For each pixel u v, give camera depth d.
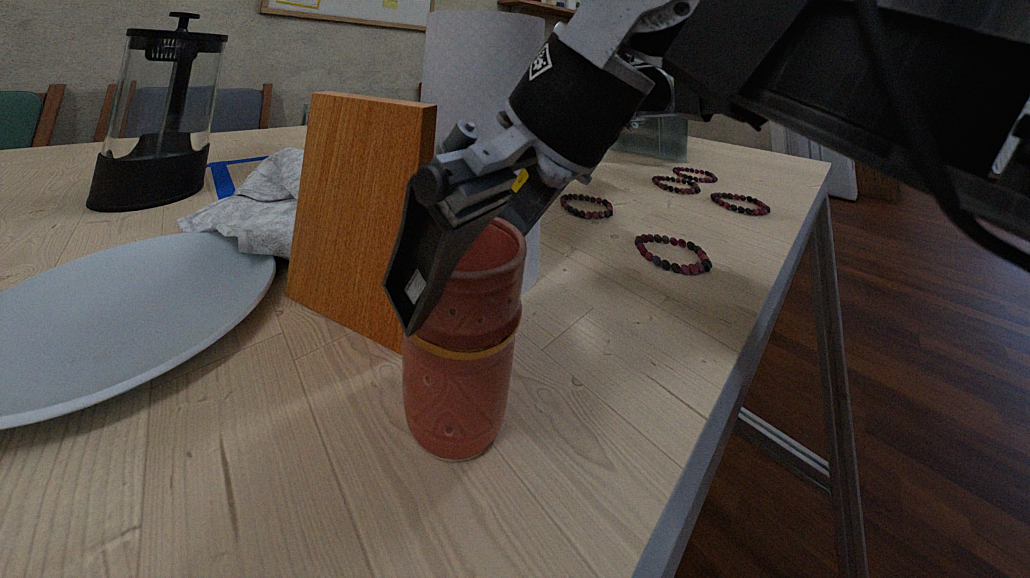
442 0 1.868
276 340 0.223
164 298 0.244
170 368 0.184
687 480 0.166
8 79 0.916
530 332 0.241
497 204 0.145
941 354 1.283
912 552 0.738
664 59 0.140
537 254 0.303
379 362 0.211
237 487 0.148
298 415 0.178
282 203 0.379
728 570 0.696
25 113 0.877
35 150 0.554
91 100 1.008
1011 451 0.954
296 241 0.267
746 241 0.389
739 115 0.133
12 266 0.278
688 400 0.198
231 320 0.215
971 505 0.826
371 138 0.254
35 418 0.156
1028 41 0.077
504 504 0.147
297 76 1.370
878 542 0.751
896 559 0.726
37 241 0.313
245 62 1.262
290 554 0.129
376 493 0.148
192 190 0.424
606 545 0.136
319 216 0.262
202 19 1.192
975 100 0.085
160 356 0.198
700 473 0.176
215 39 0.450
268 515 0.139
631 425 0.183
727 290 0.300
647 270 0.323
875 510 0.806
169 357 0.195
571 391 0.200
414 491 0.150
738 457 0.901
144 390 0.186
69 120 0.978
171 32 0.412
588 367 0.216
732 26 0.122
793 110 0.102
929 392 1.122
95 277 0.259
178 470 0.152
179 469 0.153
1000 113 0.085
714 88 0.124
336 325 0.237
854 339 1.332
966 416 1.048
